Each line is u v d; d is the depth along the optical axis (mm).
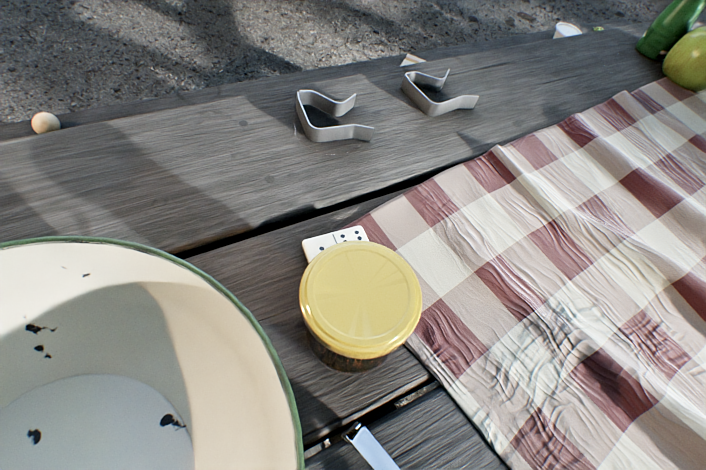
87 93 1398
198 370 243
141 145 354
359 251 254
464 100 445
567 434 279
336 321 229
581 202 403
